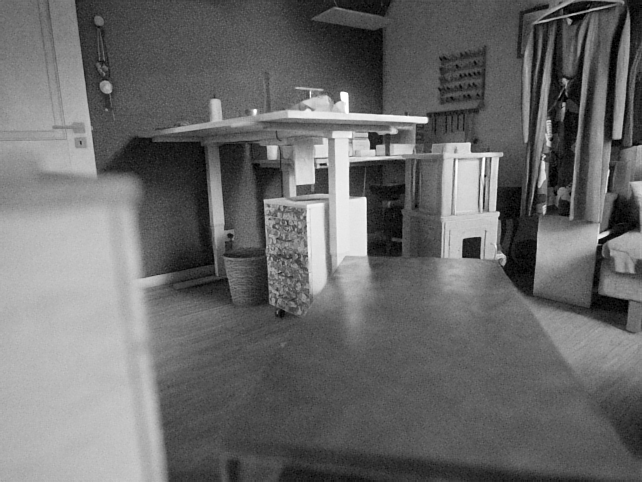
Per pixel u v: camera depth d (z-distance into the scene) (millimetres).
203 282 2968
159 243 2959
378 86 4107
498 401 744
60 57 2130
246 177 3325
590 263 2318
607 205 2368
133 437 498
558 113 2305
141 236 2874
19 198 389
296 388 803
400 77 3983
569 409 715
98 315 454
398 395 771
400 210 4136
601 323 2150
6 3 1996
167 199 2952
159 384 1685
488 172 2604
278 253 2206
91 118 2584
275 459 665
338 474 968
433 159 2543
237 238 3349
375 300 1266
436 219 2497
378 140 4210
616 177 2501
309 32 3511
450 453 619
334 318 1137
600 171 2142
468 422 689
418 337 1008
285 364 896
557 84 2246
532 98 2336
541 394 761
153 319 2362
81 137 2232
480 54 3340
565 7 2205
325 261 2089
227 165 3207
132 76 2698
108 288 457
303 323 1109
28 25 2050
